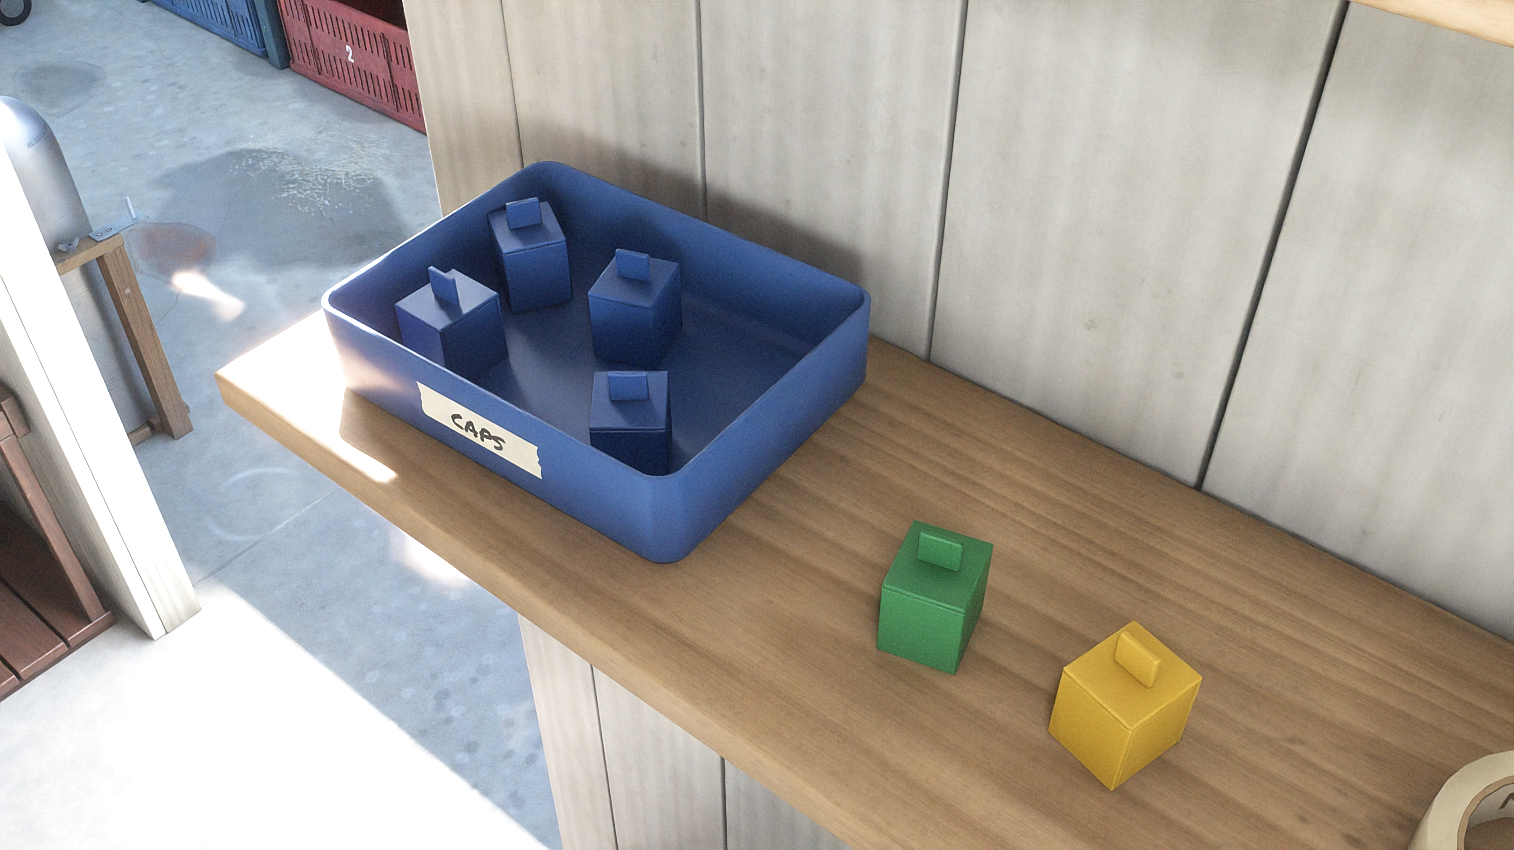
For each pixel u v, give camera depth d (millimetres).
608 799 1202
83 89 3548
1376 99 427
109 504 1957
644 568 528
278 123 3396
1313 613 508
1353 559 530
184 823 1898
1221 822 442
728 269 627
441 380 546
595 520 533
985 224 561
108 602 2208
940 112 545
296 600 2210
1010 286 570
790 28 573
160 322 2777
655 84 647
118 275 2257
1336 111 438
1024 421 591
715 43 607
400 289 618
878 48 548
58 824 1896
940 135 551
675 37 621
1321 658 492
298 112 3437
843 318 598
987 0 502
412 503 556
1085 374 569
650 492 498
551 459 527
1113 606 512
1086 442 581
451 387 544
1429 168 428
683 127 651
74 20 3867
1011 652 496
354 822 1899
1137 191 504
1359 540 523
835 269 635
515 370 615
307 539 2313
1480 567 494
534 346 628
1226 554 531
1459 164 421
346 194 3140
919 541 475
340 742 2001
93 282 2286
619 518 521
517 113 733
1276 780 453
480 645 2138
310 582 2239
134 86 3556
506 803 1922
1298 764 458
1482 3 207
